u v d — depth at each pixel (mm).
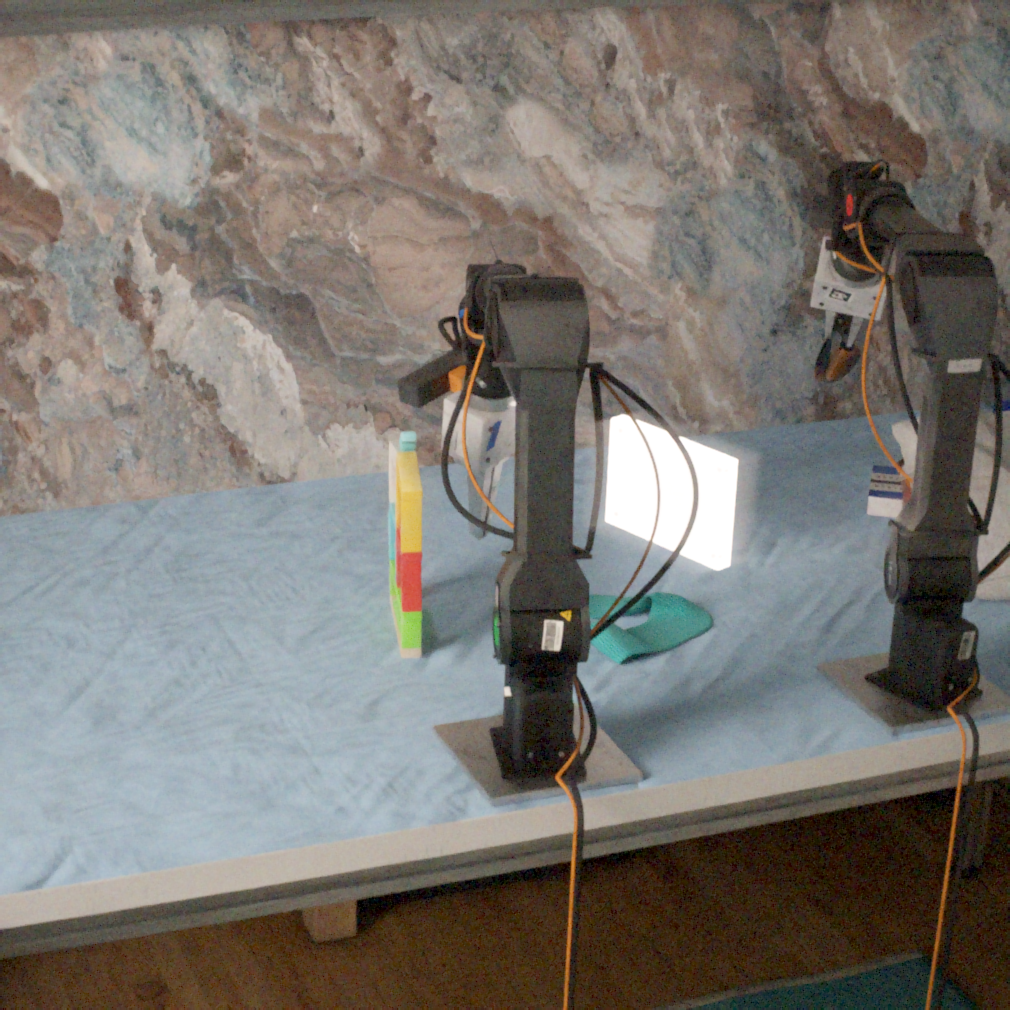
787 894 3367
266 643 2388
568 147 2772
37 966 3118
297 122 2630
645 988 3132
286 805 2083
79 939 1977
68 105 2519
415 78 2664
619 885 3378
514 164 2753
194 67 2558
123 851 1996
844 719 2275
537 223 2794
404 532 2314
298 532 2657
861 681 2333
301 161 2649
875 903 3350
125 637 2388
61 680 2292
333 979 3126
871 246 2511
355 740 2202
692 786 2157
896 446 2984
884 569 2302
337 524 2683
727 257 2912
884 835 3533
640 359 2919
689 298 2913
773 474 2876
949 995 3113
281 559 2585
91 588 2496
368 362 2777
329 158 2661
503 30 2683
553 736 2117
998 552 2536
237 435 2746
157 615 2440
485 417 2426
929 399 2197
